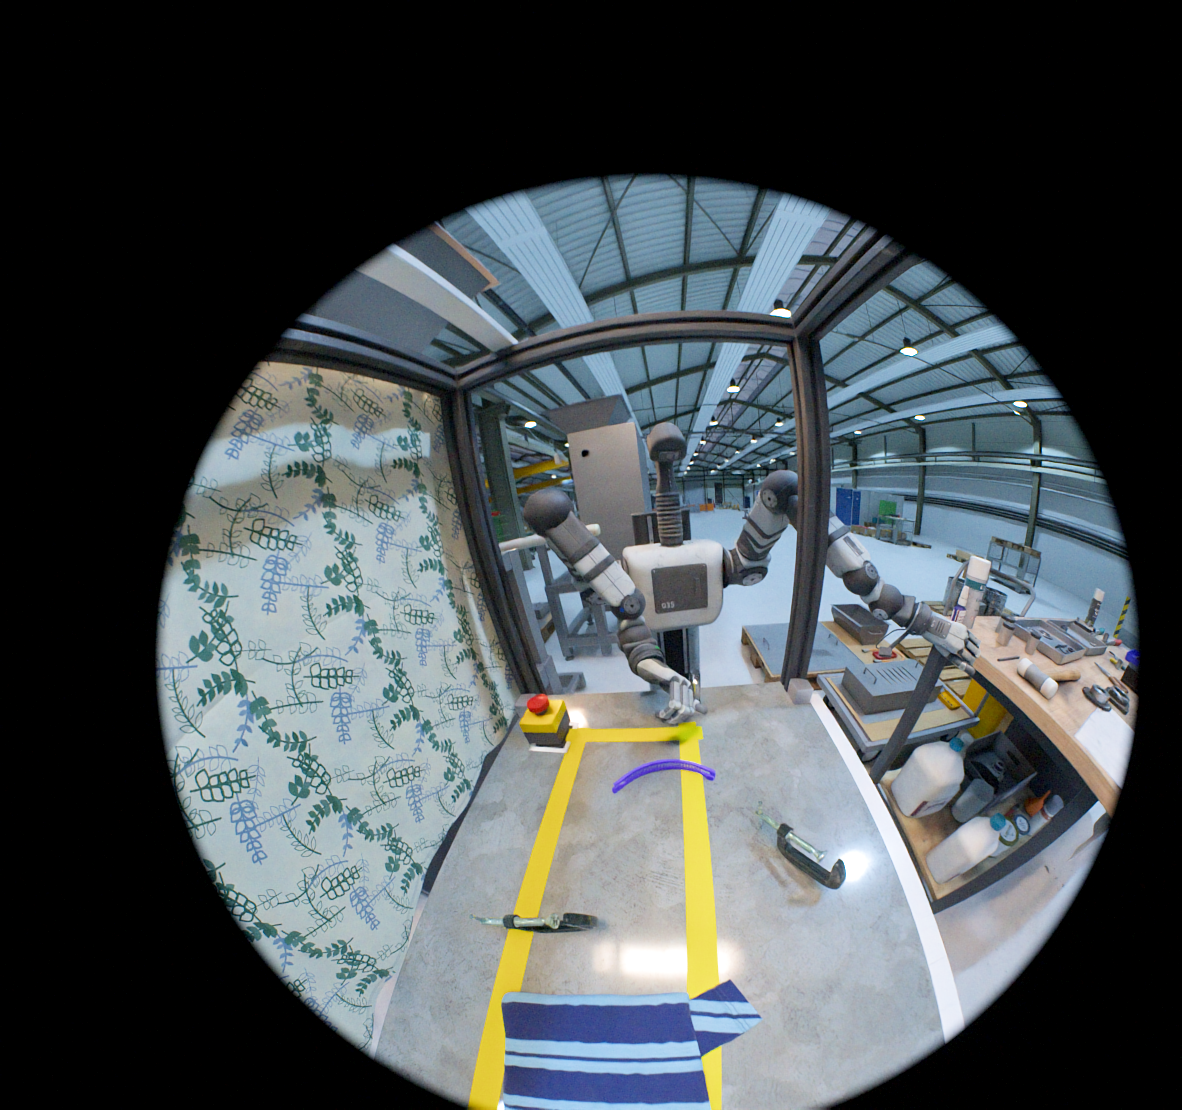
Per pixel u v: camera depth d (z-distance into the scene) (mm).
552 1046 96
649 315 216
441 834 308
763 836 297
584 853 304
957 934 337
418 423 255
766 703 515
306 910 77
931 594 3086
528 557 7250
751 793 356
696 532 10691
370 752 229
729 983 155
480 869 277
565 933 214
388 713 259
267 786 95
